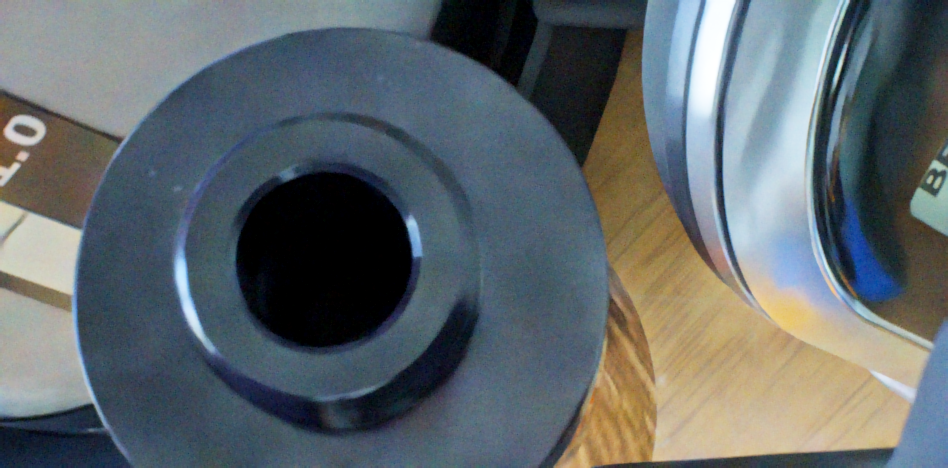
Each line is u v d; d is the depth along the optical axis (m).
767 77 0.125
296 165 0.090
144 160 0.097
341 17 0.259
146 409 0.095
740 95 0.126
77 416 0.298
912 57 0.126
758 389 0.274
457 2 0.277
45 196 0.242
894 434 0.263
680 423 0.279
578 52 0.283
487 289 0.095
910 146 0.131
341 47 0.098
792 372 0.272
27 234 0.245
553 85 0.280
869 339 0.144
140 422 0.095
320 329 0.120
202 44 0.244
